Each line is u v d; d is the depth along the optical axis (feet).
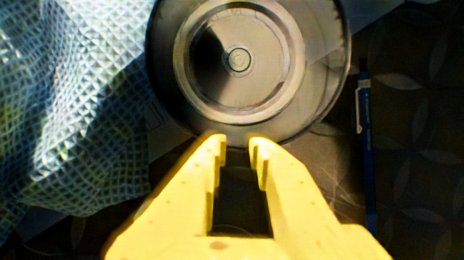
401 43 0.857
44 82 0.835
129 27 0.761
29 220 0.911
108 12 0.767
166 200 0.387
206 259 0.273
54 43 0.833
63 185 0.791
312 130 0.882
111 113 0.778
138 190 0.857
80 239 0.917
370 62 0.862
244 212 0.907
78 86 0.764
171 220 0.361
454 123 0.878
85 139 0.770
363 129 0.862
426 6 0.847
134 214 0.909
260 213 0.907
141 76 0.788
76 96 0.765
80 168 0.787
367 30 0.854
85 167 0.792
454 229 0.908
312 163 0.891
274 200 0.423
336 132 0.882
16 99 0.764
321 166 0.892
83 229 0.914
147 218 0.362
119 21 0.760
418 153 0.887
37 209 0.908
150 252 0.303
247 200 0.903
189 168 0.432
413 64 0.862
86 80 0.752
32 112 0.826
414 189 0.897
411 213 0.904
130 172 0.863
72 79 0.796
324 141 0.885
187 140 0.887
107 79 0.753
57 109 0.823
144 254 0.304
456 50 0.858
